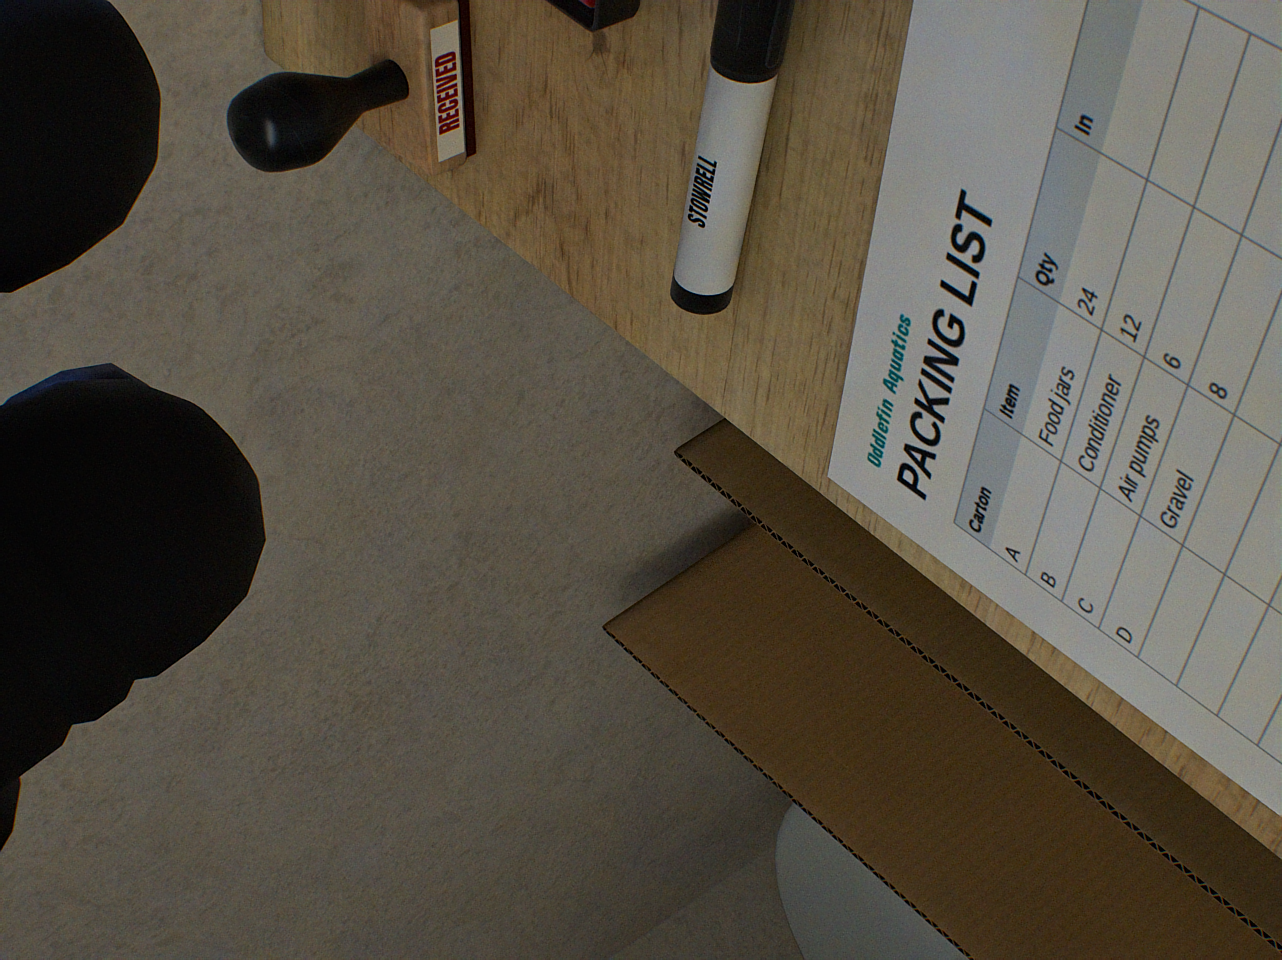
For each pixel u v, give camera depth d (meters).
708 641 1.105
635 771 1.358
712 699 1.080
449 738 1.141
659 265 0.568
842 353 0.521
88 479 0.078
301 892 1.143
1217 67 0.380
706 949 1.587
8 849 0.916
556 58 0.557
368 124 0.662
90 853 0.965
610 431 1.038
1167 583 0.464
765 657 1.097
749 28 0.460
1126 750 0.911
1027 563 0.502
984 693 0.932
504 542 1.039
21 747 0.078
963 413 0.493
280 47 0.685
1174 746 0.494
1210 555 0.448
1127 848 1.014
